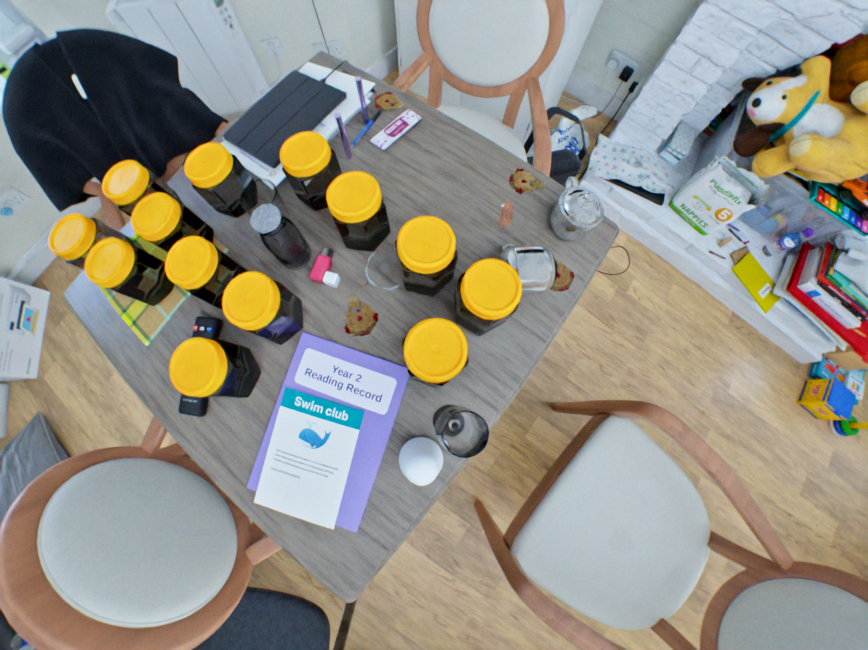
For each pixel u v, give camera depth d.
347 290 0.619
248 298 0.474
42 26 0.952
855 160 0.856
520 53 0.841
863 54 0.779
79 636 0.329
